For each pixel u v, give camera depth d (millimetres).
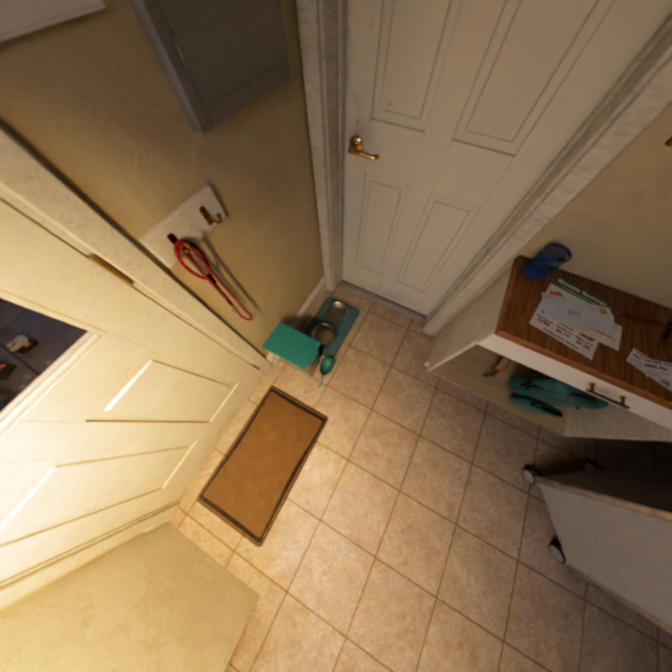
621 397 676
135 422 680
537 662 903
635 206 554
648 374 608
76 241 388
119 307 500
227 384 1080
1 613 545
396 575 1022
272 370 1432
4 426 411
